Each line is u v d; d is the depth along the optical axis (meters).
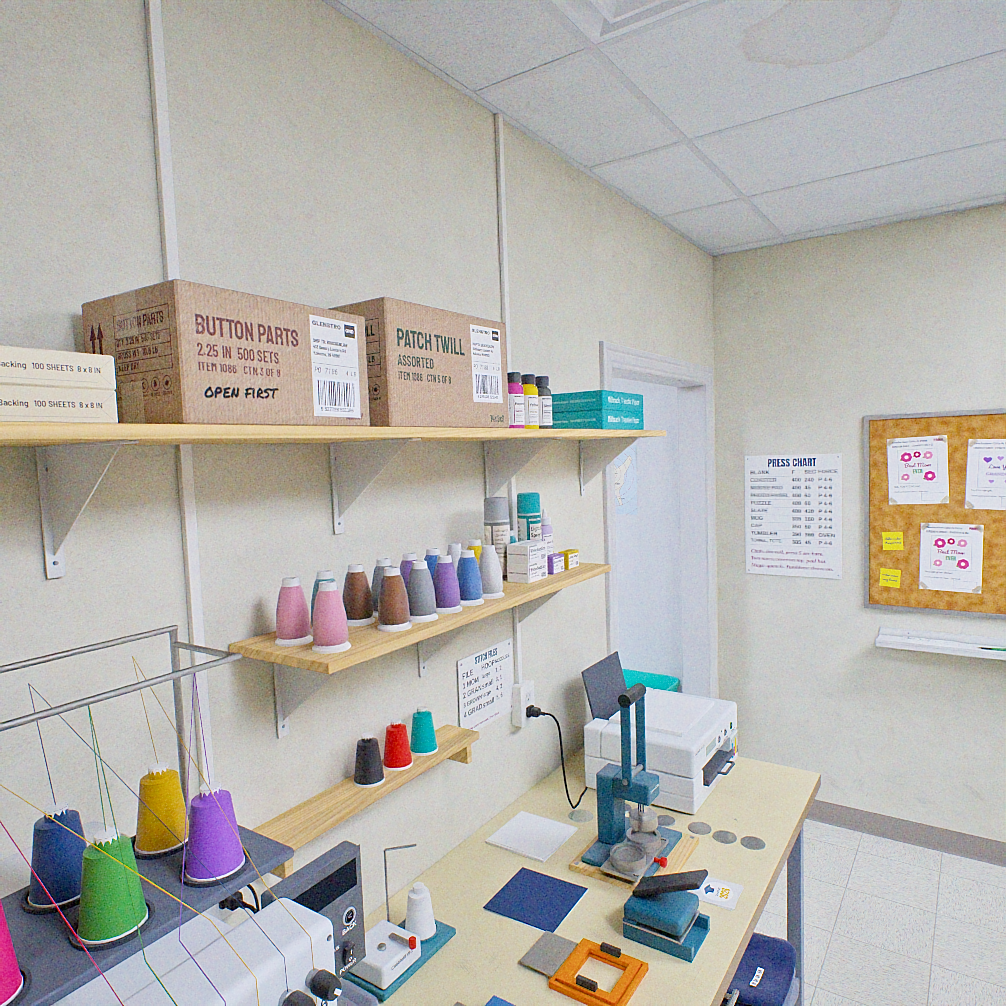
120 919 0.690
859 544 3.124
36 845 0.746
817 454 3.184
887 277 2.981
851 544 3.142
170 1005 0.581
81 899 0.691
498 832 1.803
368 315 1.218
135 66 1.080
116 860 0.652
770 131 2.043
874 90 1.822
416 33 1.506
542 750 2.112
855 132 2.071
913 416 2.951
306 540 1.365
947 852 3.022
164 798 0.843
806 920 2.631
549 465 2.127
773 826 1.800
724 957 1.347
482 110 1.824
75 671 1.019
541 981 1.303
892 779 3.127
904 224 2.931
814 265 3.133
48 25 0.980
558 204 2.154
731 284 3.338
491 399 1.446
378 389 1.219
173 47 1.130
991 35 1.593
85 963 0.659
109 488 1.055
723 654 3.505
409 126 1.595
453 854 1.727
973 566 2.882
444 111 1.697
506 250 1.898
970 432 2.852
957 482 2.891
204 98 1.176
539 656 2.092
